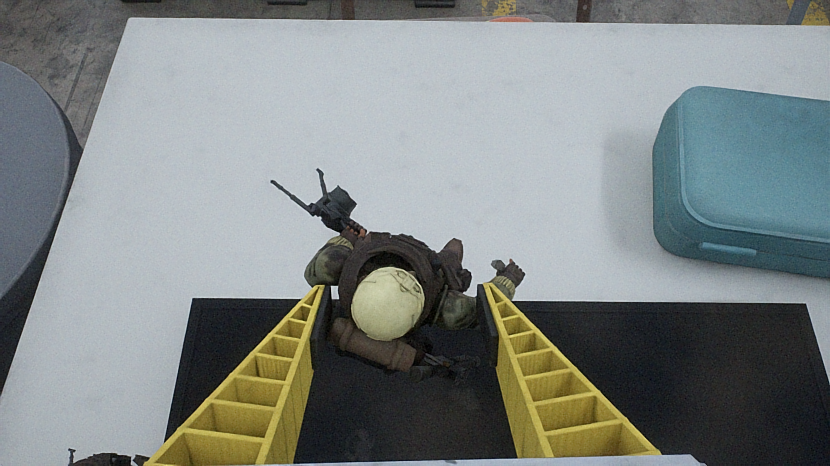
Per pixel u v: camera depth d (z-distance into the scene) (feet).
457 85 1.773
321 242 1.541
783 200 1.310
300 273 1.502
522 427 0.393
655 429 1.314
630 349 1.395
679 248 1.448
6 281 2.039
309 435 1.314
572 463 0.229
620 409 1.334
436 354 1.394
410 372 0.520
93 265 1.517
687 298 1.463
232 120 1.721
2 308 2.053
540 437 0.345
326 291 0.565
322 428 1.321
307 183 1.622
